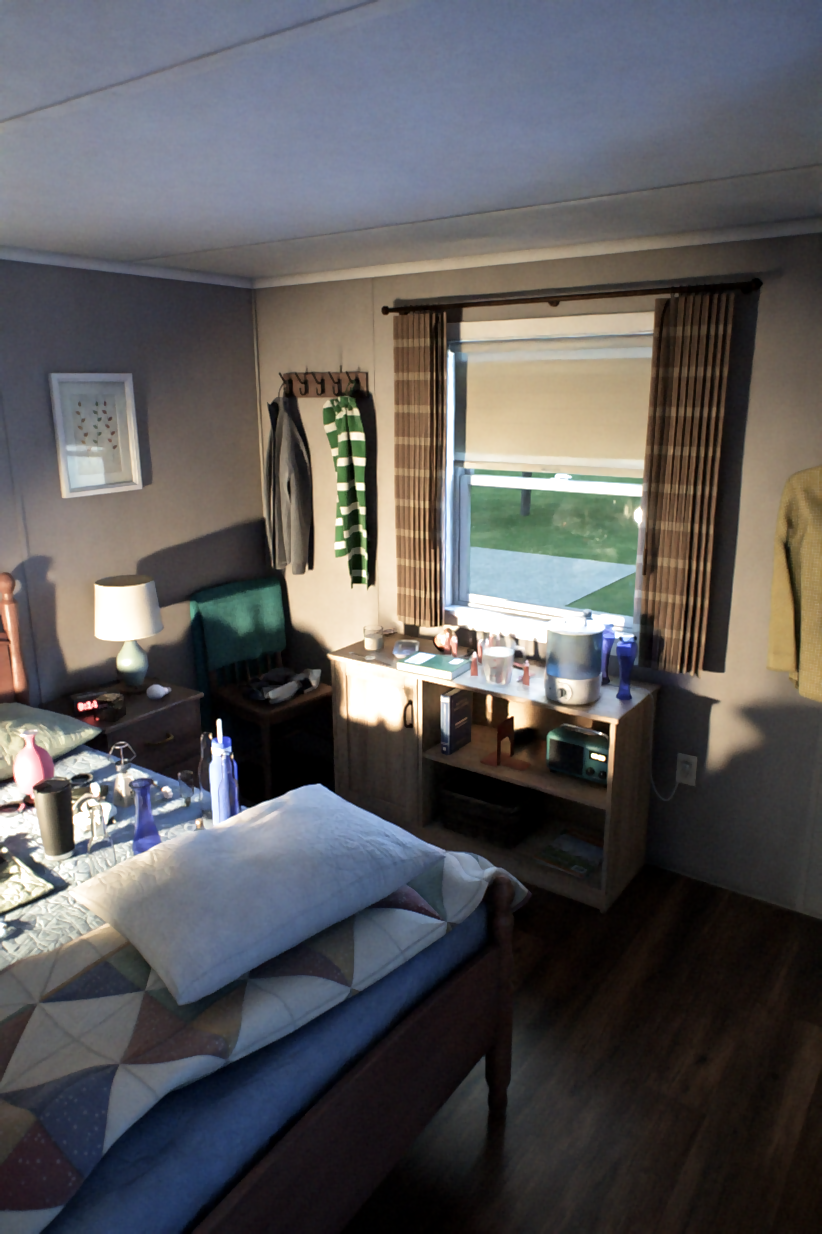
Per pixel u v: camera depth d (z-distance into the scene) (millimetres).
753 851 2960
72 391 3086
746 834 2961
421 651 3404
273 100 1395
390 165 1812
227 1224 1302
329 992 1590
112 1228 1205
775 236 2500
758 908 2935
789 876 2906
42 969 1613
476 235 2672
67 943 1781
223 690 3754
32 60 1221
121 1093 1308
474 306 3033
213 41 1156
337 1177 1539
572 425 3025
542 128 1560
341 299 3458
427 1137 2055
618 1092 2181
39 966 1619
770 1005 2480
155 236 2649
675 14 1085
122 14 1072
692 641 2852
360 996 1650
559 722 3278
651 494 2794
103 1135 1256
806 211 2352
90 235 2627
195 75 1281
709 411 2662
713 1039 2354
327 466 3695
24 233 2588
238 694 3703
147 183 1958
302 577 3928
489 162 1794
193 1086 1437
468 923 1921
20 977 1594
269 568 4041
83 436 3150
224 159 1755
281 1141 1411
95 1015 1513
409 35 1141
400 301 3298
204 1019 1496
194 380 3533
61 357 3040
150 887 1698
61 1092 1302
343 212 2300
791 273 2505
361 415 3528
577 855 3086
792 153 1752
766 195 2143
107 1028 1482
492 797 3453
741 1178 1946
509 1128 2078
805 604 2569
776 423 2617
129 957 1665
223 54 1191
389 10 1055
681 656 2875
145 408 3358
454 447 3328
